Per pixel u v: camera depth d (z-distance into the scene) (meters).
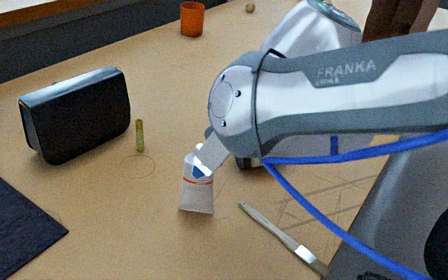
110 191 0.692
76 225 0.624
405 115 0.217
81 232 0.614
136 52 1.168
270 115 0.292
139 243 0.607
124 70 1.068
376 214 1.733
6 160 0.732
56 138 0.692
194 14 1.252
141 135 0.763
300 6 0.390
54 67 1.046
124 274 0.561
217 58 1.186
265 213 0.683
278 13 1.595
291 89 0.278
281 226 0.662
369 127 0.234
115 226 0.630
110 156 0.769
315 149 0.347
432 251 0.997
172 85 1.024
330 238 0.651
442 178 1.987
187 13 1.251
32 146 0.728
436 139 0.203
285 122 0.282
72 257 0.575
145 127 0.859
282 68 0.290
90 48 1.302
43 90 0.682
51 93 0.675
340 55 0.253
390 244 1.599
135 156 0.776
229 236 0.635
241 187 0.731
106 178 0.718
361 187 0.763
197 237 0.627
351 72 0.244
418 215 1.752
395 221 1.709
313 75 0.265
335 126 0.252
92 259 0.576
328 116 0.254
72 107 0.695
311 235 0.652
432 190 1.902
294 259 0.609
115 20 1.340
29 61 1.131
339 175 0.786
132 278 0.557
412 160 2.089
